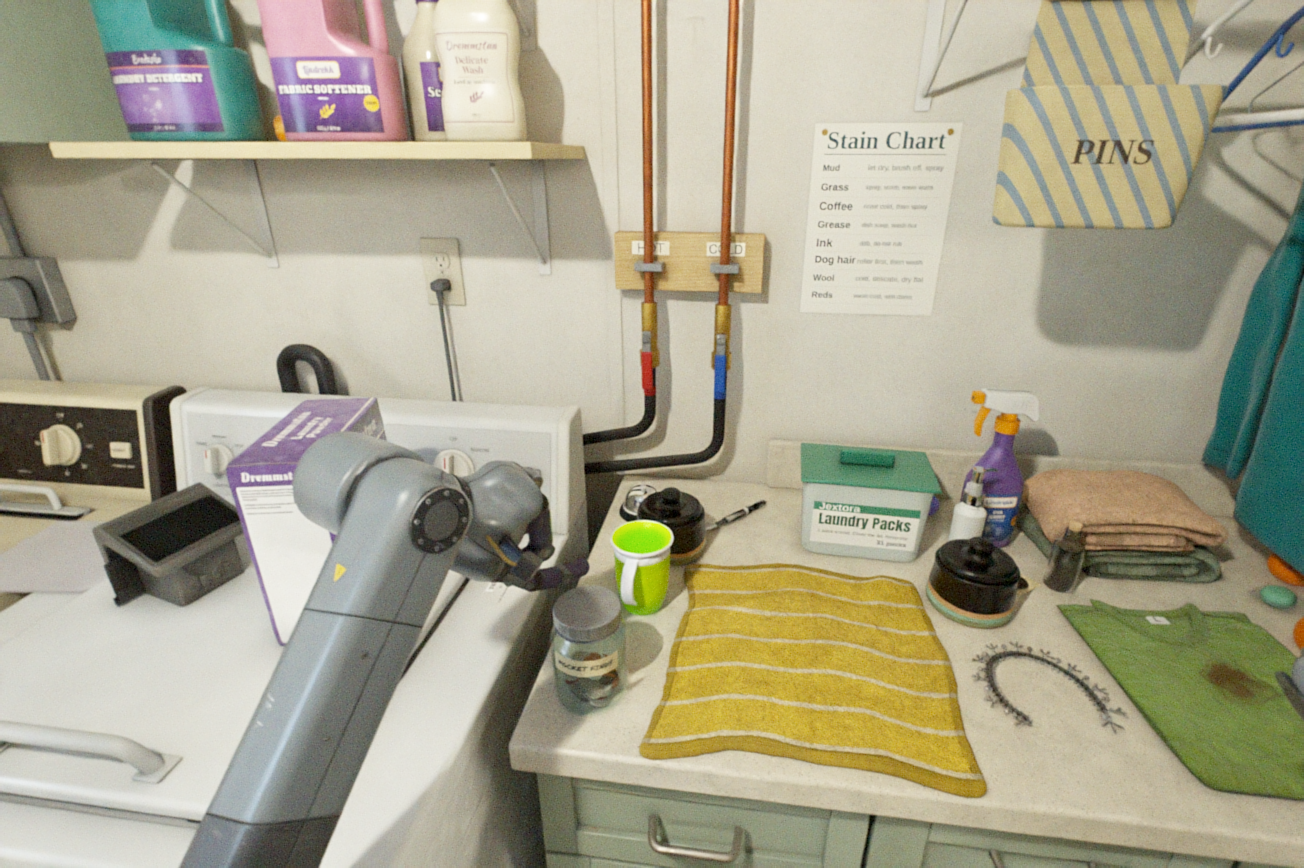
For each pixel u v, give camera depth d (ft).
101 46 3.075
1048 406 3.485
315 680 1.308
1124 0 2.144
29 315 3.901
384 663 1.404
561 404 3.877
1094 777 2.045
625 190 3.346
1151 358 3.317
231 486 2.132
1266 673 2.410
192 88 2.792
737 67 2.891
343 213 3.599
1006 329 3.359
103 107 3.100
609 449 3.953
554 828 2.413
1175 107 2.053
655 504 3.143
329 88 2.706
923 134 3.055
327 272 3.750
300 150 2.645
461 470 3.251
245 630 2.491
